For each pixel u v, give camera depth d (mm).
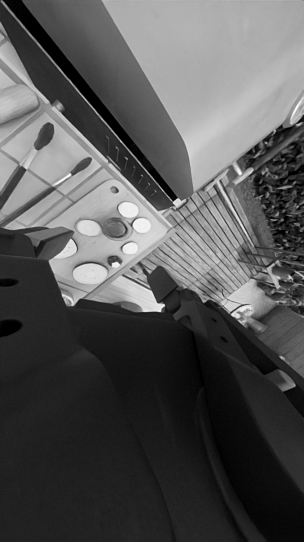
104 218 272
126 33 124
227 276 1996
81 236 272
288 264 2383
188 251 1493
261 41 159
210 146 203
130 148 299
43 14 150
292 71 190
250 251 1897
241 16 144
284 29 161
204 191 1200
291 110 245
